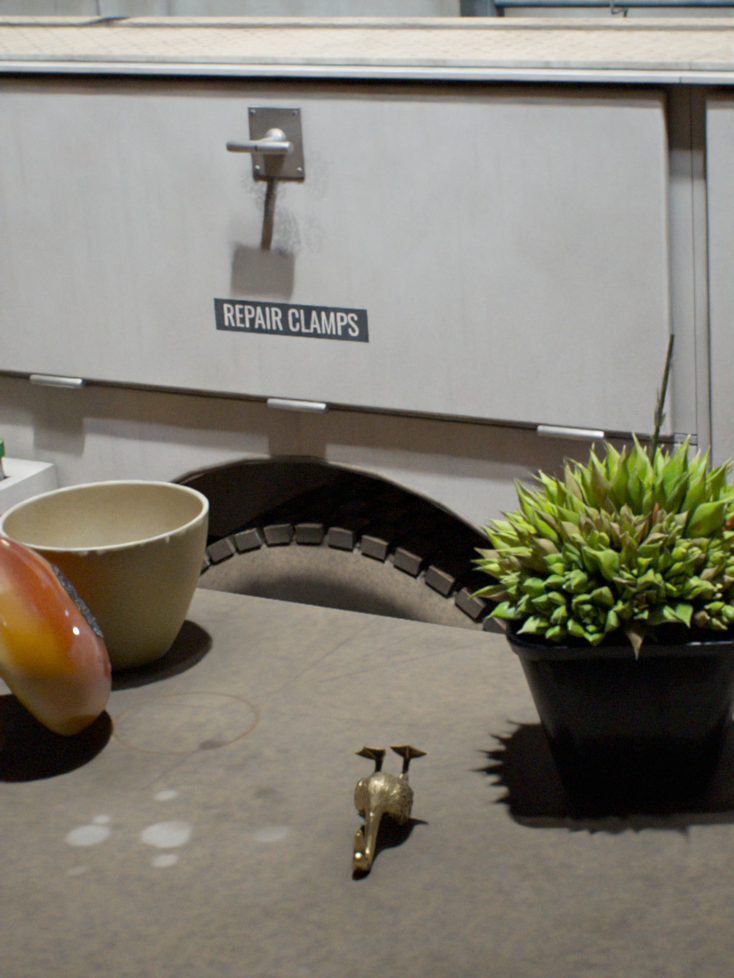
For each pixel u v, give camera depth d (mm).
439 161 2825
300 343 3015
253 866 876
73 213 3139
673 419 2785
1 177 3184
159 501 1114
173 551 1043
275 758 969
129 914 847
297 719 1006
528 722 987
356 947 813
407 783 890
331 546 3150
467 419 2946
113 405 3237
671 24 2967
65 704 960
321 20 3259
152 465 3234
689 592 863
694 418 2782
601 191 2727
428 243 2869
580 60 2713
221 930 831
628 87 2683
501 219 2807
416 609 3092
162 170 3041
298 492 3568
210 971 803
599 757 897
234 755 974
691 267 2722
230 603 1147
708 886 839
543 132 2742
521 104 2745
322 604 3175
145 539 1120
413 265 2890
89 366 3208
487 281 2843
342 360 2989
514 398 2876
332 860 877
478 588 3078
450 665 1053
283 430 3100
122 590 1038
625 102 2676
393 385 2961
